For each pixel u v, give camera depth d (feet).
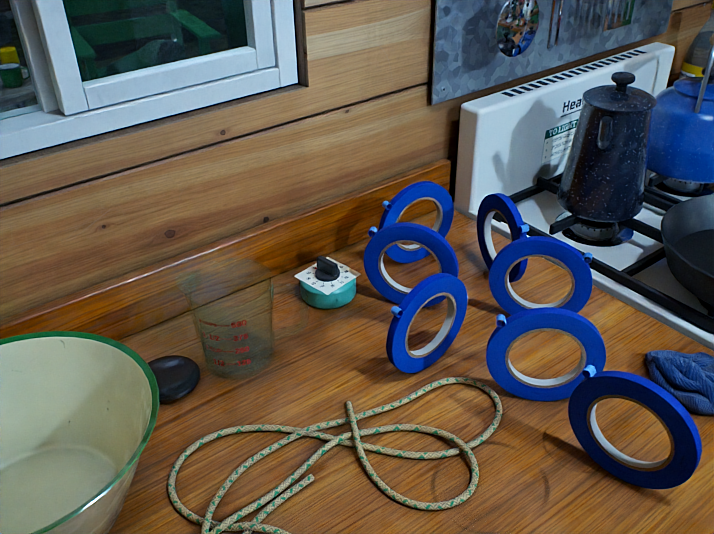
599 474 2.262
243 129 2.877
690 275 2.797
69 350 2.326
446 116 3.570
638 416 2.470
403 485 2.242
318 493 2.223
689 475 2.049
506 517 2.134
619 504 2.165
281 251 3.202
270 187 3.091
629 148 3.182
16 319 2.584
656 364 2.584
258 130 2.931
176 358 2.718
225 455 2.361
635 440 2.378
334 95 3.082
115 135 2.591
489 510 2.156
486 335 2.860
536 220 3.674
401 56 3.216
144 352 2.815
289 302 3.077
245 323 2.509
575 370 2.459
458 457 2.333
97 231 2.683
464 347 2.800
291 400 2.572
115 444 2.312
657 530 2.086
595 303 3.025
